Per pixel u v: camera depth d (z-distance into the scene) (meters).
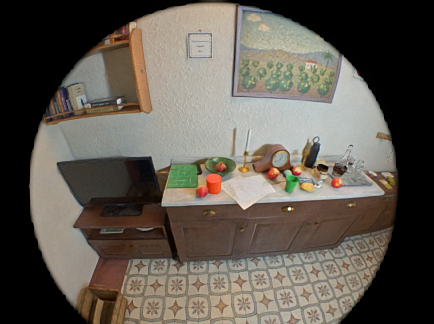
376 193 1.089
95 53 0.778
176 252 1.706
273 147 1.197
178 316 1.237
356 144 1.348
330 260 1.608
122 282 1.430
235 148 1.317
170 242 1.486
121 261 1.597
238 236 1.319
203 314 1.255
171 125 1.165
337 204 1.159
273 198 1.039
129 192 1.226
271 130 1.238
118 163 1.061
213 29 0.814
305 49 0.879
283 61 0.932
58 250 1.016
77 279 1.169
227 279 1.493
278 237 1.377
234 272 1.546
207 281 1.477
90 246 1.412
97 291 1.183
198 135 1.228
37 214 0.851
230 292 1.399
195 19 0.771
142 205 1.372
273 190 1.099
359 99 1.084
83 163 1.035
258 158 1.367
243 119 1.172
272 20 0.772
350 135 1.289
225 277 1.508
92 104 0.868
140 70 0.832
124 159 1.046
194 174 1.239
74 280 1.129
